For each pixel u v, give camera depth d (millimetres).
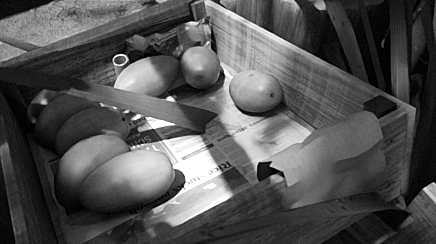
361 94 506
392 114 450
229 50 797
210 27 832
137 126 714
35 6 2097
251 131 650
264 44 666
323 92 576
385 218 542
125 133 645
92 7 2095
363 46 1304
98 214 566
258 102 638
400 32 1196
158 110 632
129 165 522
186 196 565
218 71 744
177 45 815
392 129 450
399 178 501
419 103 1770
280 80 669
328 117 591
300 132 628
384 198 506
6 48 1934
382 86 864
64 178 556
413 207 536
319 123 619
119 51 799
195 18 813
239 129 660
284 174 390
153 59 742
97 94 575
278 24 1249
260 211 410
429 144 817
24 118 746
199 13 811
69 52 757
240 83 651
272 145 616
